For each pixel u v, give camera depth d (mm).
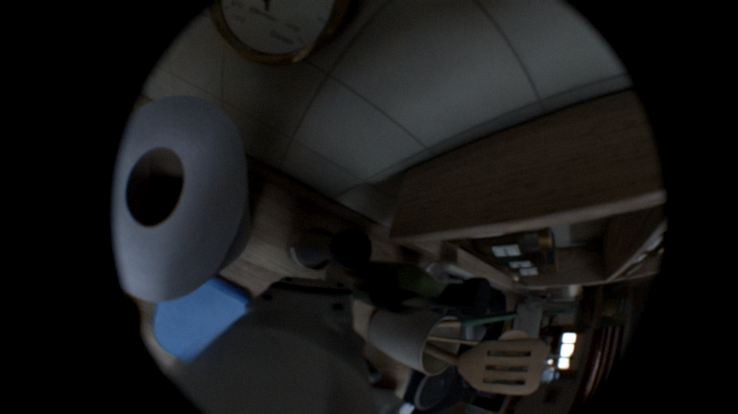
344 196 291
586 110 64
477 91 98
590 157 60
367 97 124
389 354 302
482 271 233
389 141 163
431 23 66
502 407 981
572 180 67
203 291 175
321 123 157
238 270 236
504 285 296
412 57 88
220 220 76
